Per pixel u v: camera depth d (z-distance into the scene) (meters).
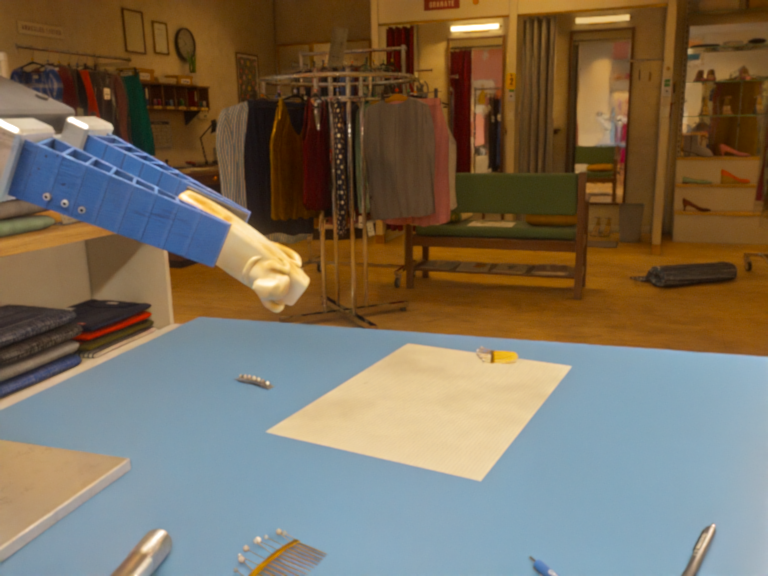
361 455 0.842
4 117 0.294
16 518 0.689
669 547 0.648
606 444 0.859
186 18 6.388
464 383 1.070
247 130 3.395
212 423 0.941
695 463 0.807
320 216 3.896
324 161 3.549
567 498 0.736
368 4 7.476
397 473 0.796
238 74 7.242
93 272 2.341
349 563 0.633
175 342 1.306
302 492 0.758
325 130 3.544
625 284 4.825
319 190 3.483
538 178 4.361
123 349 1.280
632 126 6.864
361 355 1.212
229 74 7.098
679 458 0.819
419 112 3.444
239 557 0.629
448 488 0.761
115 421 0.954
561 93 7.018
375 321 4.017
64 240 1.812
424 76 7.442
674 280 4.681
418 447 0.859
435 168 3.645
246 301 4.542
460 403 0.993
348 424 0.930
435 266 4.811
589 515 0.704
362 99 3.758
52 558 0.649
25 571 0.630
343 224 3.393
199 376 1.123
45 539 0.679
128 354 1.241
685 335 3.646
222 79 6.986
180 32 6.289
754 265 5.381
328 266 5.647
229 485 0.776
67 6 5.079
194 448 0.868
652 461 0.813
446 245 4.653
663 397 1.002
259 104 3.418
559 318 4.009
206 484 0.779
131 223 0.301
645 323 3.878
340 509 0.723
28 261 2.114
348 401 1.008
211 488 0.770
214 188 6.498
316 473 0.800
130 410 0.991
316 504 0.734
